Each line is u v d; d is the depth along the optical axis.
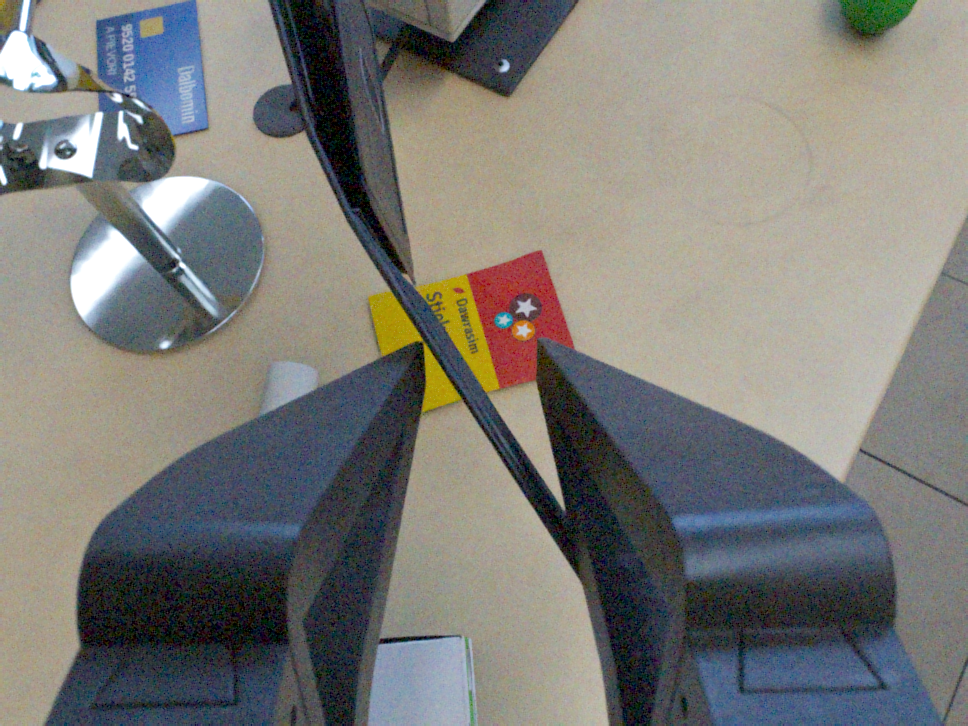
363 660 0.104
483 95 0.385
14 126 0.288
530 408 0.325
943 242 0.341
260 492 0.081
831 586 0.071
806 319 0.332
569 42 0.394
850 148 0.361
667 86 0.380
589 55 0.390
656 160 0.365
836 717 0.065
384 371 0.124
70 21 0.419
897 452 1.044
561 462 0.129
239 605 0.071
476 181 0.367
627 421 0.099
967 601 0.972
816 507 0.074
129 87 0.398
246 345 0.344
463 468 0.318
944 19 0.385
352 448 0.093
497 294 0.342
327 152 0.150
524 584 0.300
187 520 0.075
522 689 0.286
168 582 0.071
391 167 0.198
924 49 0.379
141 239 0.329
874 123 0.365
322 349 0.341
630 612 0.107
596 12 0.400
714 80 0.380
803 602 0.071
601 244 0.351
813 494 0.077
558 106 0.380
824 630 0.072
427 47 0.393
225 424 0.331
